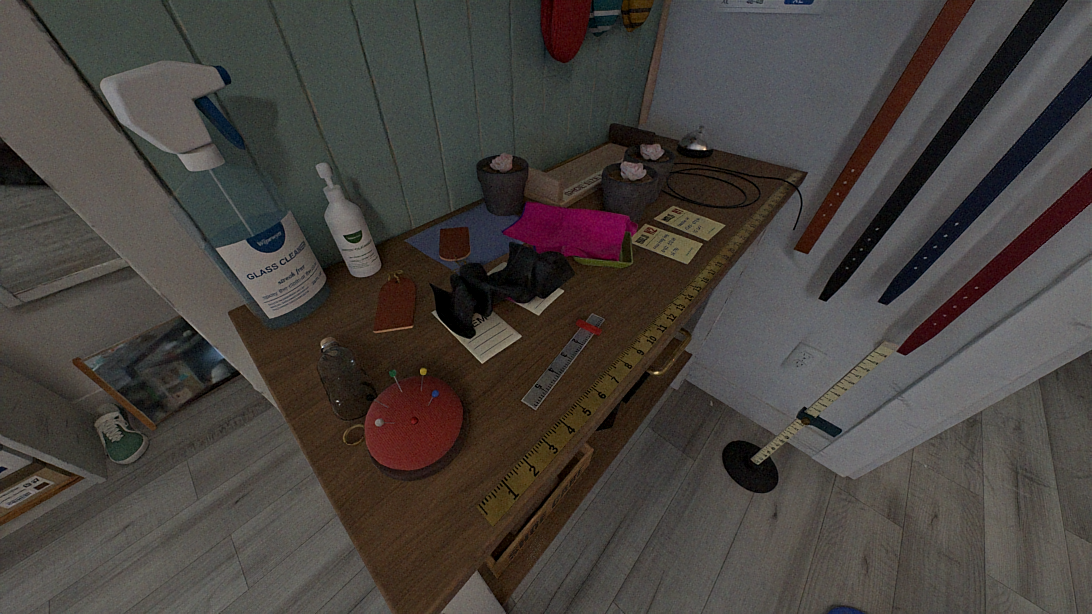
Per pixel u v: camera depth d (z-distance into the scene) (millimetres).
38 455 934
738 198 657
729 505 1030
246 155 385
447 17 469
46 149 282
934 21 528
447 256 509
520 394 346
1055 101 489
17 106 262
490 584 728
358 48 413
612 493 1058
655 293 457
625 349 387
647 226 581
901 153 658
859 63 637
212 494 1058
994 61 509
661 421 1231
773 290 961
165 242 365
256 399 1303
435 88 505
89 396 1193
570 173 713
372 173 498
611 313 430
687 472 1101
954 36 550
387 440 268
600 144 826
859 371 734
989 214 619
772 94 749
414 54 462
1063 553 929
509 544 773
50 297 1025
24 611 852
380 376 362
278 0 344
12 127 265
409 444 267
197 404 1288
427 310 435
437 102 518
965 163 609
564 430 316
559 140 765
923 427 853
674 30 814
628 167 546
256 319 425
